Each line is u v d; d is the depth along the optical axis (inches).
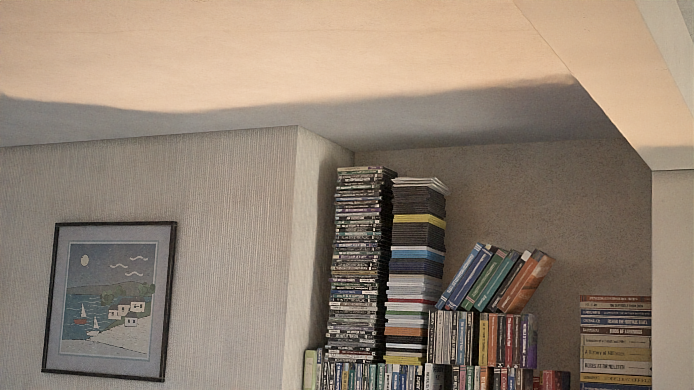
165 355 138.52
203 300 137.54
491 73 106.63
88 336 145.72
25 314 152.94
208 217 139.72
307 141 137.63
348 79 111.87
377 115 127.79
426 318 130.76
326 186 142.51
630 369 119.98
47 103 130.79
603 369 121.48
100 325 144.97
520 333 121.88
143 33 99.28
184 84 117.71
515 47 97.47
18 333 152.92
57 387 147.22
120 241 145.72
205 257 138.71
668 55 77.11
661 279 113.47
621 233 130.15
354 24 93.23
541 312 133.29
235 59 106.49
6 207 159.14
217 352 134.87
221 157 140.55
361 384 130.45
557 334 131.73
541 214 135.77
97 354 144.37
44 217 154.77
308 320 136.33
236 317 134.44
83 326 146.48
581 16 66.70
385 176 135.70
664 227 114.36
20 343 152.34
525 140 137.50
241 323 133.88
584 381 122.32
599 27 68.66
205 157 141.91
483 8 87.23
